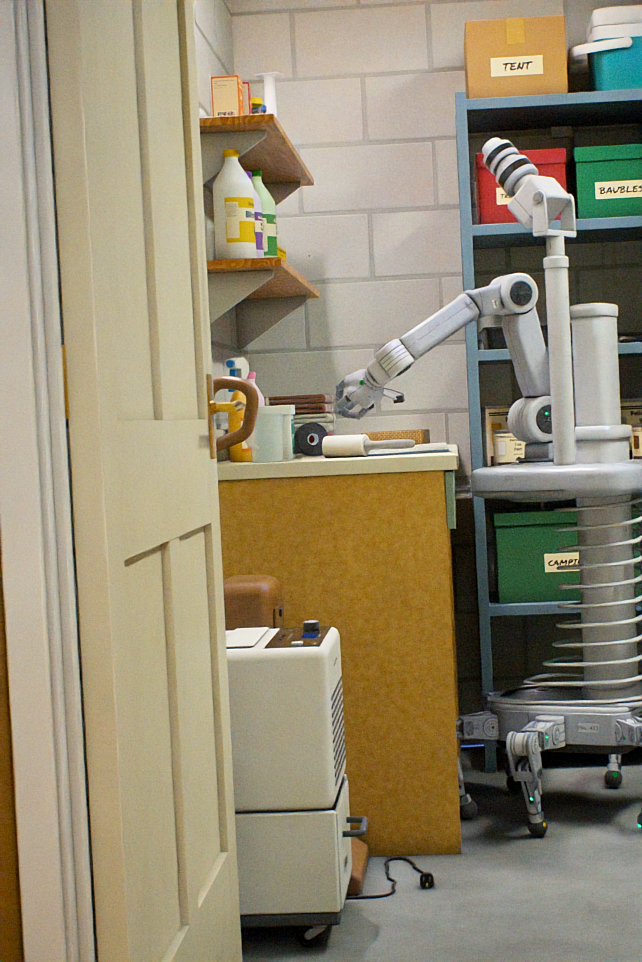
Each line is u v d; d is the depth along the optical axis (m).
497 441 4.870
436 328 4.189
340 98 5.206
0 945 2.092
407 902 3.596
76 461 2.167
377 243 5.218
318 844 3.272
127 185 2.494
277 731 3.268
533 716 4.220
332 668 3.362
